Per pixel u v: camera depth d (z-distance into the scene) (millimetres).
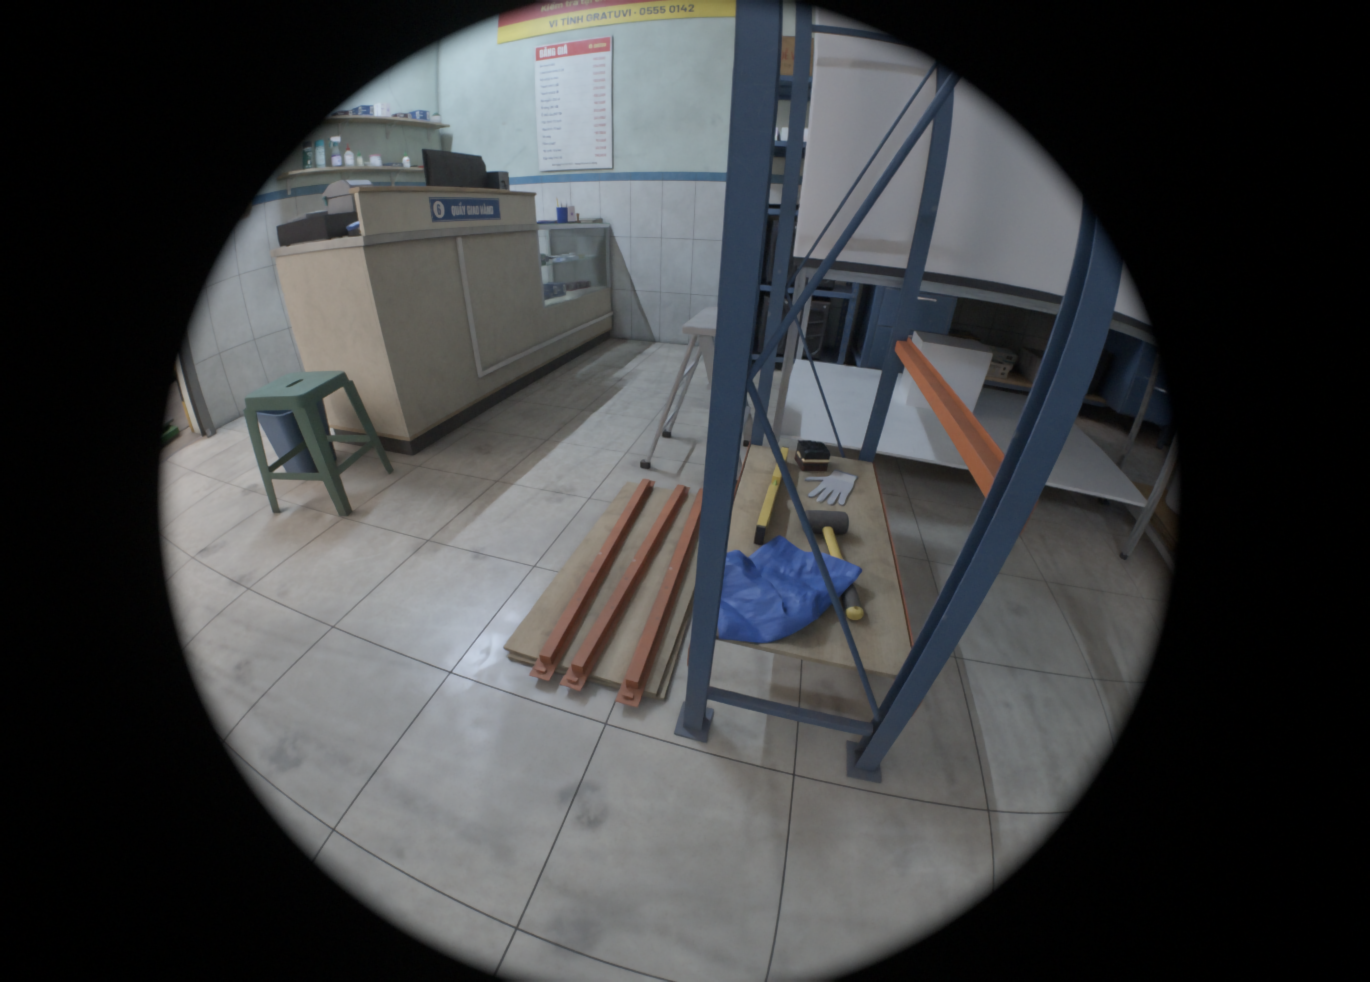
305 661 996
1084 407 2855
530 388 2665
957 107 952
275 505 1496
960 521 1595
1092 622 1158
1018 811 739
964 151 1009
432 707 929
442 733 881
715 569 666
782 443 2109
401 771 803
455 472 1795
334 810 716
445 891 633
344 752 819
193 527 1405
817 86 1043
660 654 1051
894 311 2472
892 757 862
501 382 2409
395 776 793
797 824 757
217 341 2050
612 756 864
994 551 525
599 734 902
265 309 2305
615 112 2883
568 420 2269
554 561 1356
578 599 1151
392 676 987
